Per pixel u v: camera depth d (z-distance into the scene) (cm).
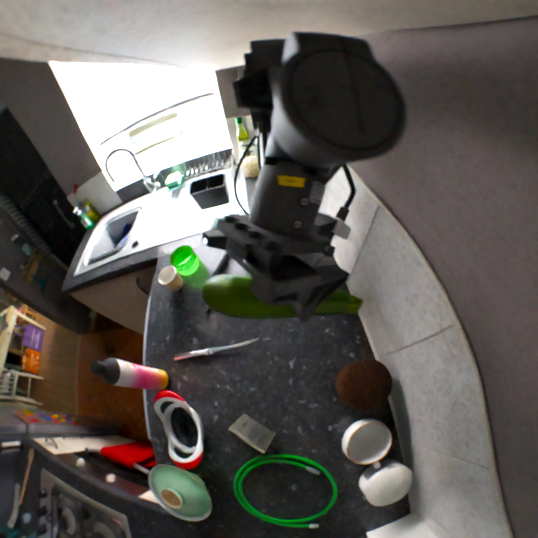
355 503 17.6
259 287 11.4
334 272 16.5
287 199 12.9
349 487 20.8
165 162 85.8
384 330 32.7
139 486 23.5
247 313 20.2
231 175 81.1
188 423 31.0
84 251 69.4
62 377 102.1
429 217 17.9
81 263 65.5
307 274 13.4
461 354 14.1
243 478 23.6
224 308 19.8
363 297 40.3
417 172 17.4
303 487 22.3
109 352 125.7
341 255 48.8
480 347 11.9
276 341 41.7
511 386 6.5
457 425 12.0
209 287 20.0
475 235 12.0
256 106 10.4
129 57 6.6
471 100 6.0
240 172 85.7
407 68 9.9
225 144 89.1
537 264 5.3
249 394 35.4
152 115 58.9
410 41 6.6
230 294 19.5
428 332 20.3
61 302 106.8
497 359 9.2
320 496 20.3
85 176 64.5
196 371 38.6
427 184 16.6
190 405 34.0
